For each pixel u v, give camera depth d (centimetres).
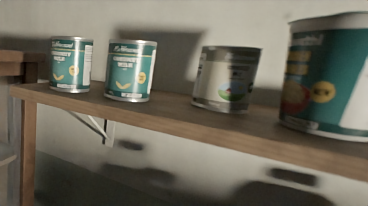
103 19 49.0
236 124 23.7
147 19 44.3
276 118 27.9
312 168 18.7
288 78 23.7
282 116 24.5
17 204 57.4
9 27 64.0
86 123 55.3
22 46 62.5
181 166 45.1
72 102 29.9
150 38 44.5
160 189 48.1
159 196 48.4
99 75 51.5
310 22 21.3
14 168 54.2
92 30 50.8
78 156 58.1
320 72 21.0
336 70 20.2
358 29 19.0
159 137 46.5
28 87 35.4
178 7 41.3
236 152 40.0
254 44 36.6
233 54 27.4
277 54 35.4
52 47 34.0
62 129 59.5
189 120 23.7
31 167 57.6
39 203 68.4
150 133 47.3
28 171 56.9
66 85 33.7
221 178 41.8
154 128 24.7
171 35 42.5
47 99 32.1
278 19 34.8
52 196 65.1
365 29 18.8
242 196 40.6
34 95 33.3
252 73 27.9
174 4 41.5
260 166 38.6
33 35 59.9
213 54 28.8
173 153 45.5
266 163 38.1
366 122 20.3
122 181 52.5
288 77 23.7
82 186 58.9
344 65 19.8
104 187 55.4
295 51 22.8
